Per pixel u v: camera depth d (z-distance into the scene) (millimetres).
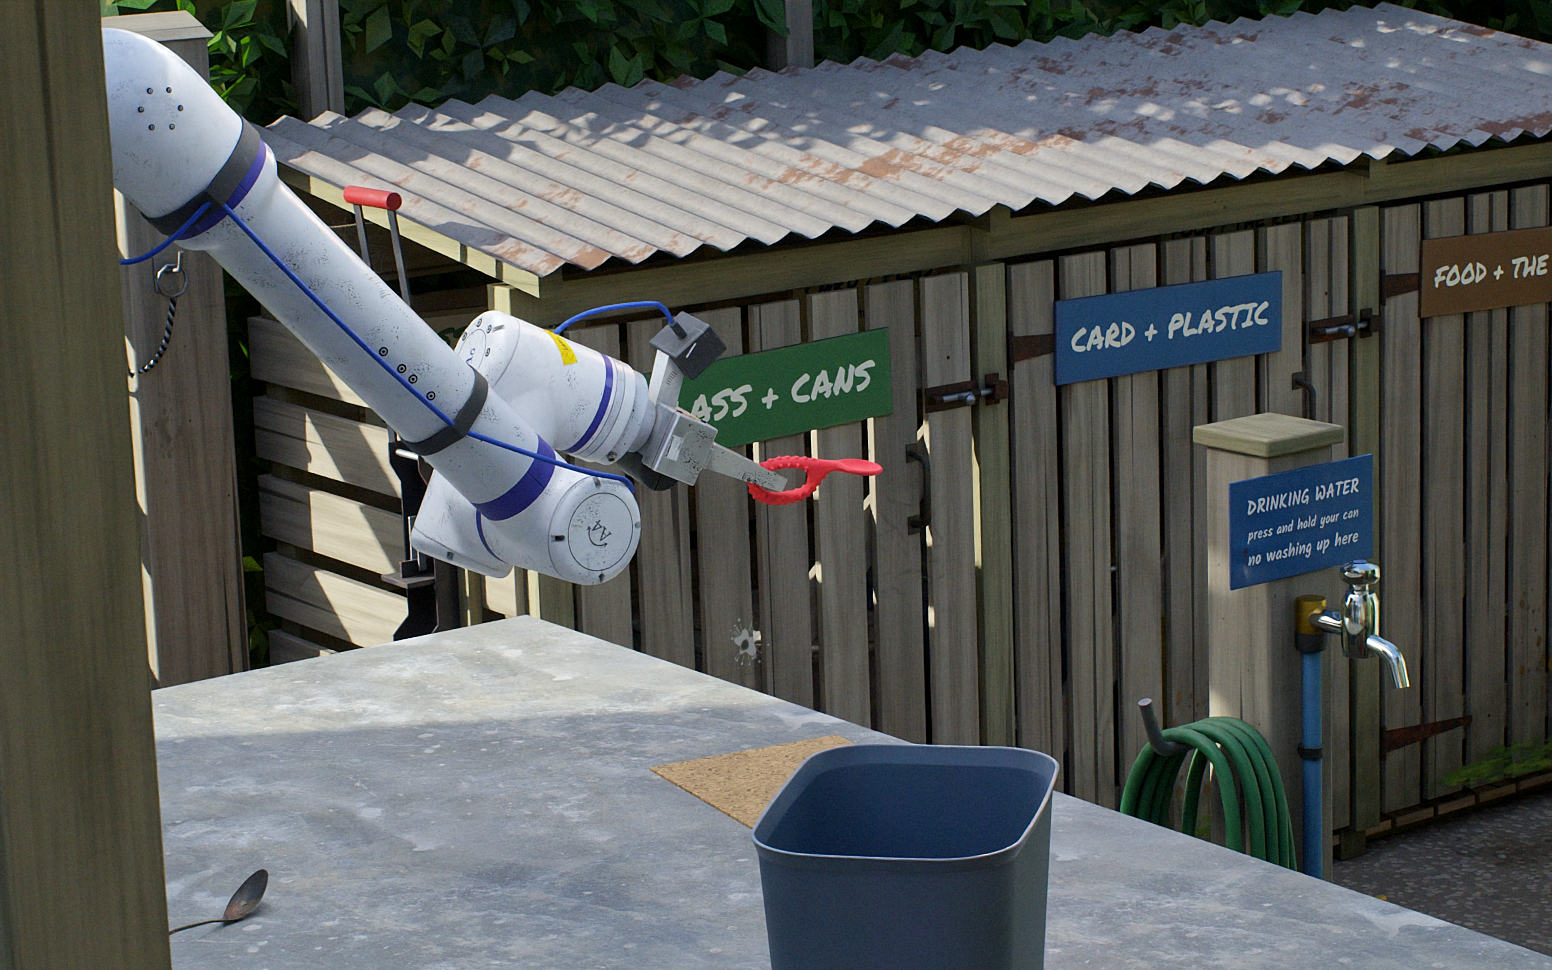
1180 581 5618
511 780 3640
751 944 3115
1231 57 6323
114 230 1398
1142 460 5531
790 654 5167
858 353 5150
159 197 2849
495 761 3711
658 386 3335
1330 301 5728
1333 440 3869
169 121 2815
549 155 5369
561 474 3120
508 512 3105
